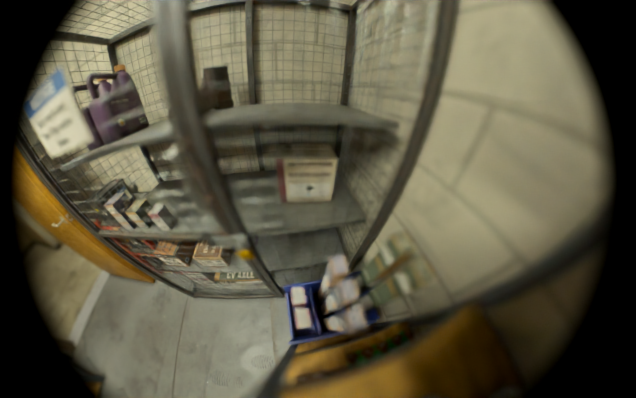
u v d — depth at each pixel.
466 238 0.210
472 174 0.199
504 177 0.136
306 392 0.084
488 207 0.168
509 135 0.118
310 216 0.576
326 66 0.593
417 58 0.258
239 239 0.369
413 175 0.370
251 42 0.431
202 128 0.193
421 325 0.269
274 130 0.761
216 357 0.527
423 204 0.338
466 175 0.213
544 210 0.071
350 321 0.253
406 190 0.403
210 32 0.357
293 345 0.427
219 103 0.466
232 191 0.675
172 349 0.457
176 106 0.156
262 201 0.631
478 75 0.138
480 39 0.102
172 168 0.726
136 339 0.377
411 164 0.334
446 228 0.264
